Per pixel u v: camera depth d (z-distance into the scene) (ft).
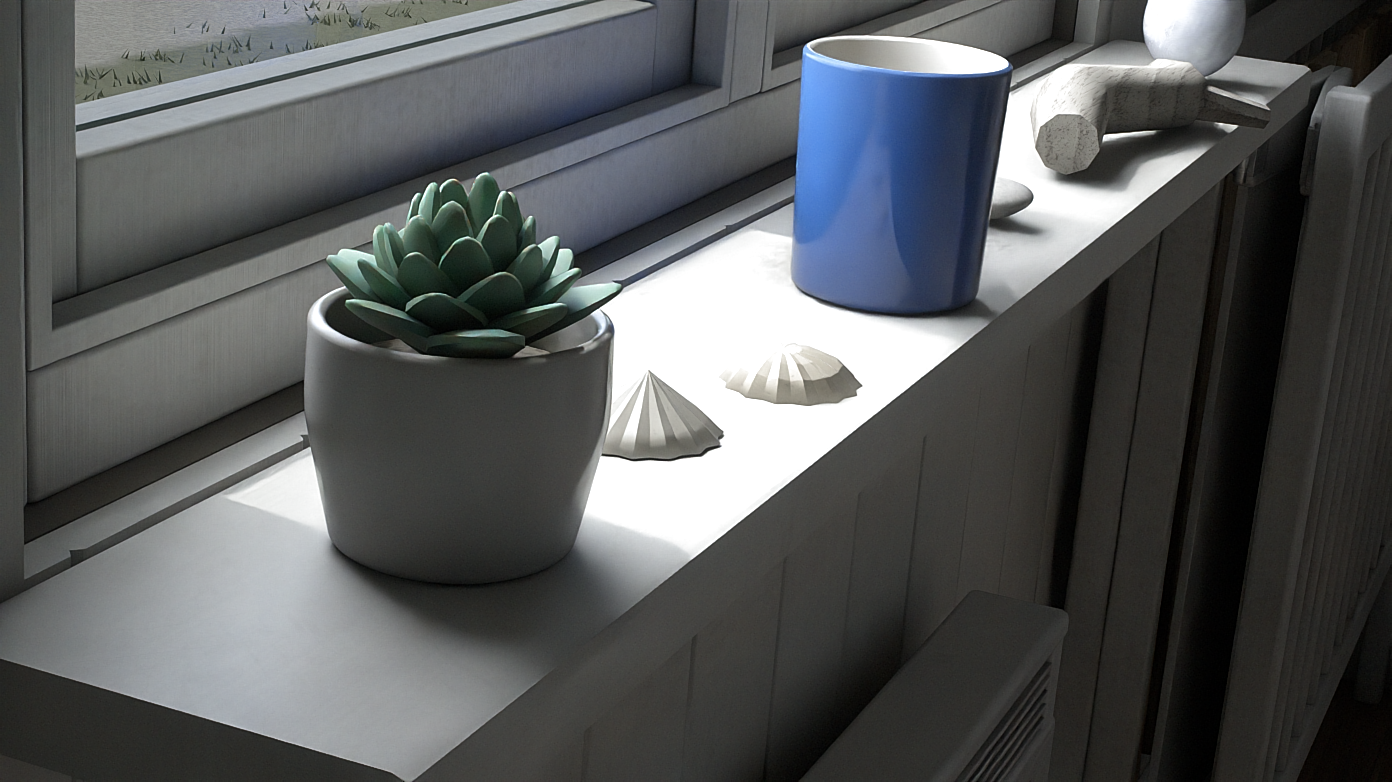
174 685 1.814
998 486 5.139
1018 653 4.406
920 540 4.620
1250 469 6.034
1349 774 8.585
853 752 3.962
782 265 3.156
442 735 1.770
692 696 3.582
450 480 1.976
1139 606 5.716
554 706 1.911
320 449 2.032
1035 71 4.769
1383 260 6.517
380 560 2.032
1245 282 5.579
